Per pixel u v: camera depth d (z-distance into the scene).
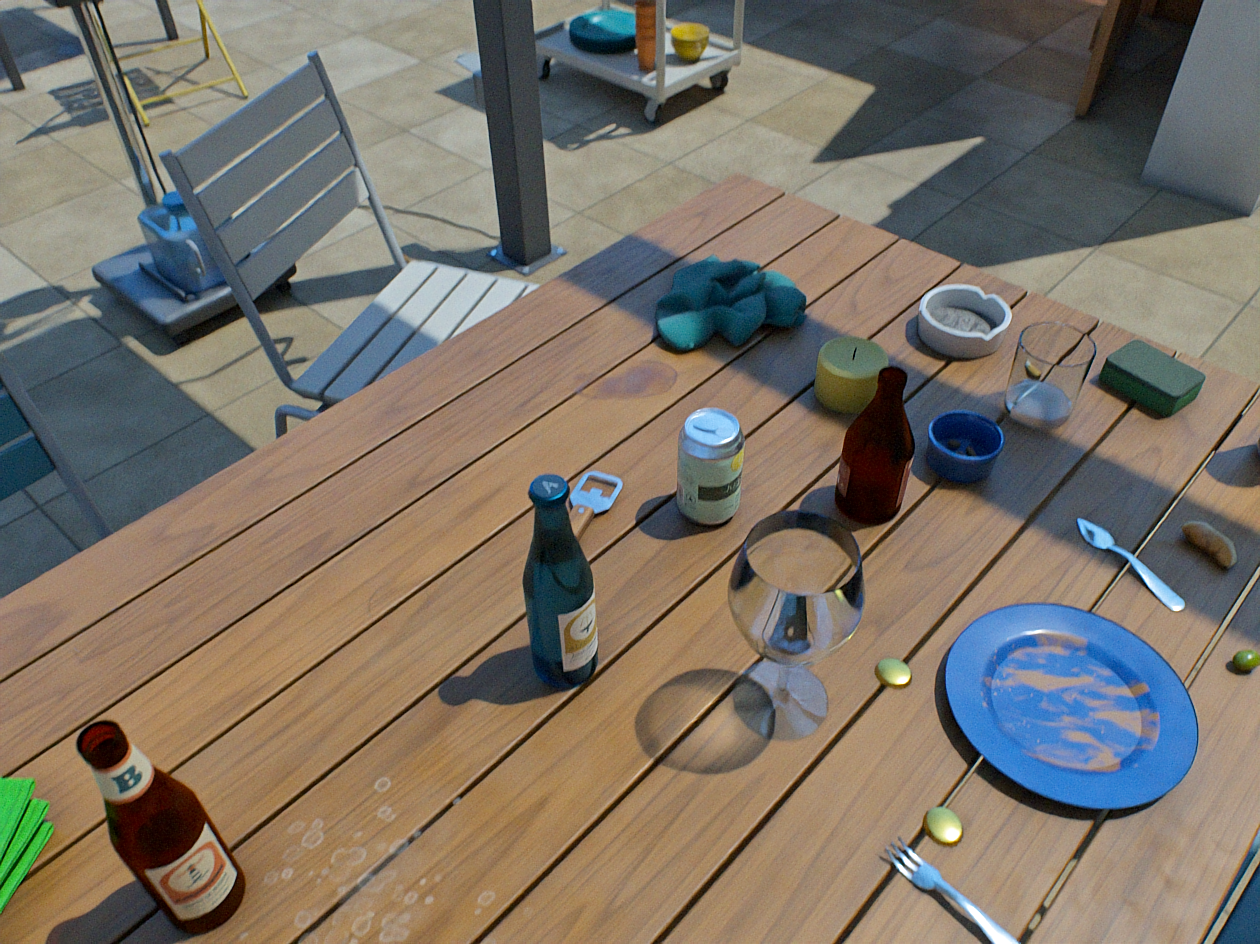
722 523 1.076
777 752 0.882
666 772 0.870
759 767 0.872
